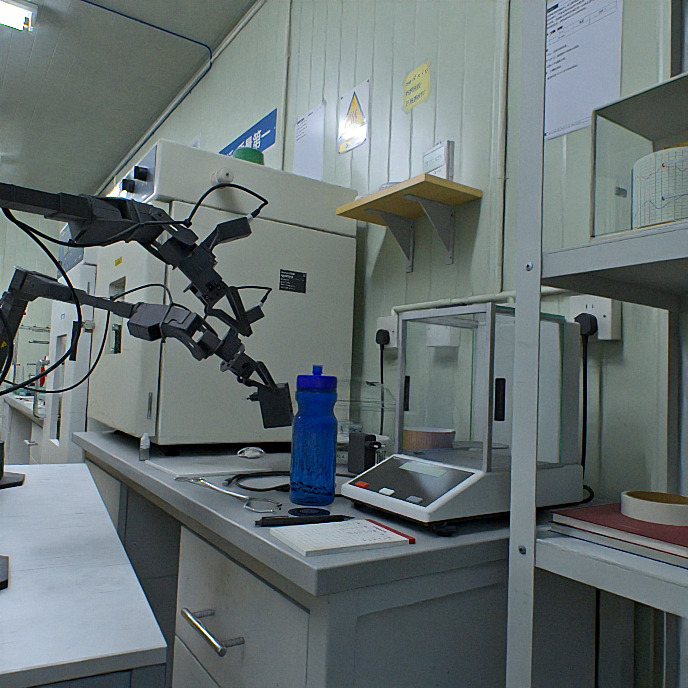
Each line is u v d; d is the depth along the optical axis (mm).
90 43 2920
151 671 500
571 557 642
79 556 735
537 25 726
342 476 1187
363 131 1777
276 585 737
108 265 1670
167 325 1079
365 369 1687
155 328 1095
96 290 1788
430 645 767
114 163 4594
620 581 594
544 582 901
